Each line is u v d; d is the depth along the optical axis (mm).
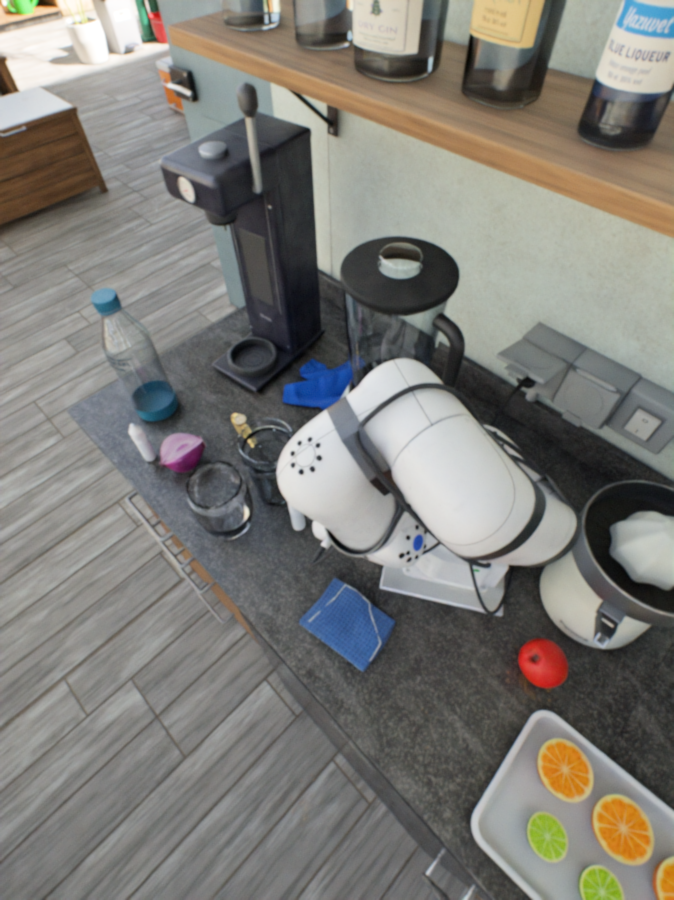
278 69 583
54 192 3062
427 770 603
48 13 5535
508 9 432
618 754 609
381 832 1276
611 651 679
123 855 1258
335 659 680
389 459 371
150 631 1587
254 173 667
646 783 591
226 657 1536
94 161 3115
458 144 475
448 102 505
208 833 1281
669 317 633
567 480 843
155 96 4237
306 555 771
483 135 459
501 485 324
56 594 1665
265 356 1012
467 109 494
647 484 602
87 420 941
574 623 654
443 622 706
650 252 603
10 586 1684
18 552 1758
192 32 659
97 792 1337
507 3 430
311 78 556
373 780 902
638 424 711
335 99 549
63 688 1492
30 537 1792
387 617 704
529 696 648
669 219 386
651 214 393
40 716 1449
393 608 720
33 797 1333
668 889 510
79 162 3064
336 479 379
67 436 2066
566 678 660
